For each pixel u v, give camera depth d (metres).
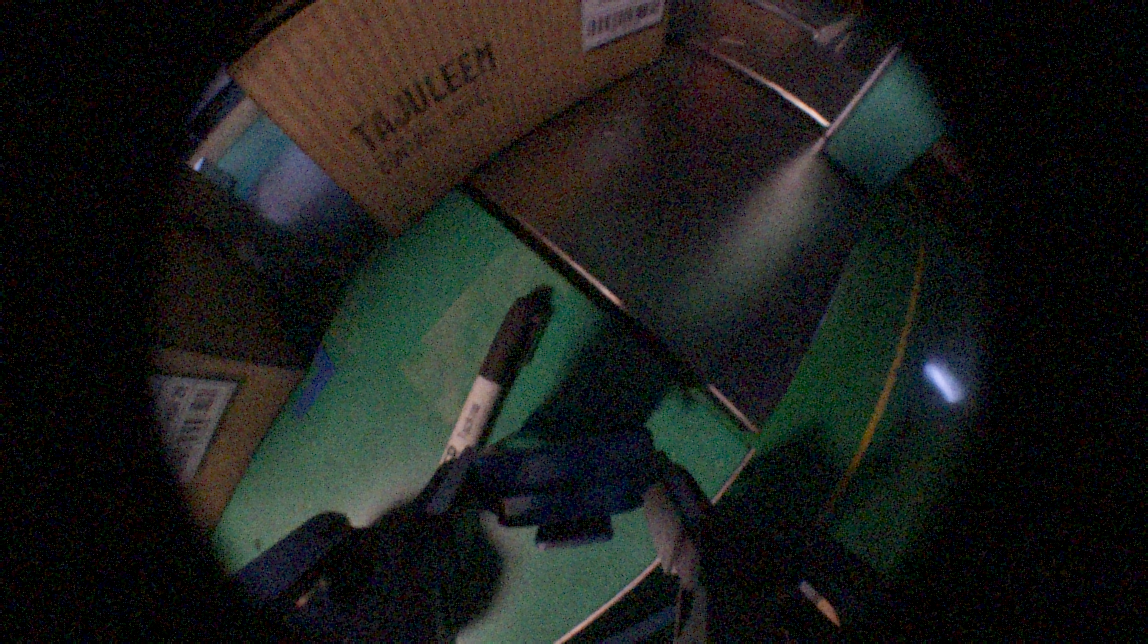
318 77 0.069
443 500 0.060
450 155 0.153
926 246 1.013
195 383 0.077
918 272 0.972
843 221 0.163
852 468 0.776
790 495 0.779
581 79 0.176
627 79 0.205
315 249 0.173
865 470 0.766
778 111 0.195
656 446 0.133
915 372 0.846
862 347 0.897
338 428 0.139
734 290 0.151
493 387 0.130
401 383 0.145
